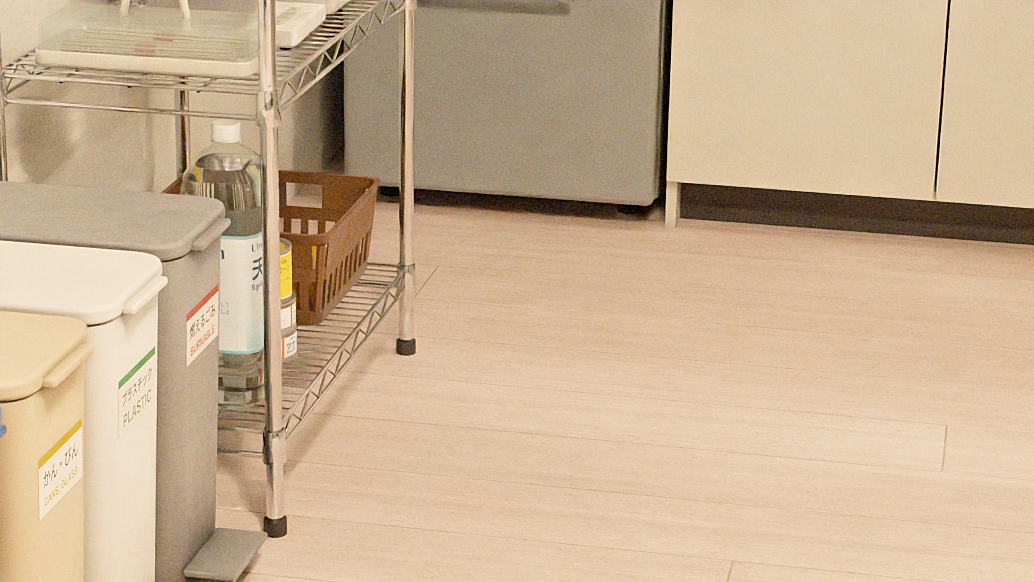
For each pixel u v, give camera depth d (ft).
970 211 11.889
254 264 8.383
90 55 8.222
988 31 11.363
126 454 7.270
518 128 11.912
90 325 7.549
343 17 9.104
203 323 7.874
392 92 11.985
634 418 9.635
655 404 9.783
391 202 12.380
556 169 11.939
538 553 8.428
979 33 11.374
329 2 9.074
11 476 6.486
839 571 8.335
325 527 8.602
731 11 11.580
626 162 11.855
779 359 10.301
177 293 7.614
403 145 9.975
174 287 7.597
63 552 6.828
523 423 9.565
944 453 9.353
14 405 6.418
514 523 8.663
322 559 8.352
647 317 10.781
